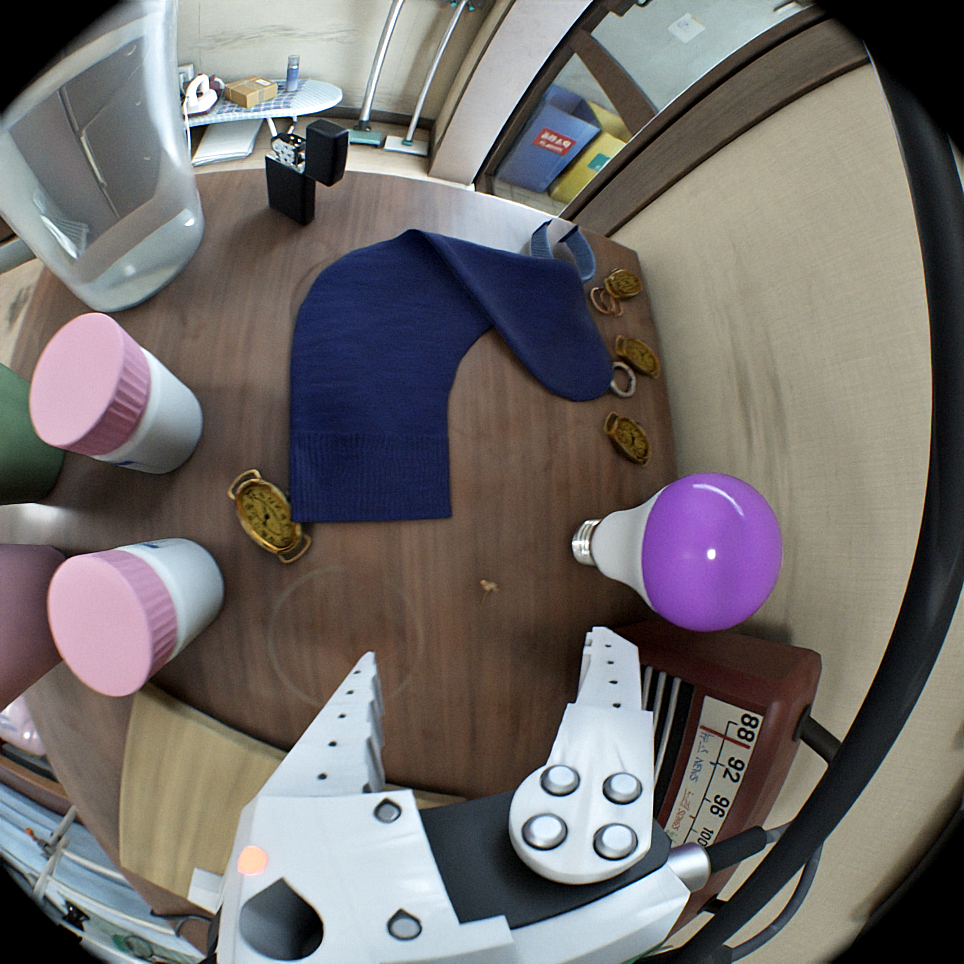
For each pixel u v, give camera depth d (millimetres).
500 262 174
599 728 52
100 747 87
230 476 133
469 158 906
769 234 138
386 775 145
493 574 173
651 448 220
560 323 188
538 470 186
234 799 105
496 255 172
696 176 174
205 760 104
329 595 145
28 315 81
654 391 226
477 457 174
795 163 95
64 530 97
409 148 949
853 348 107
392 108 870
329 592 145
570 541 190
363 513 149
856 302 97
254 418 138
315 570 144
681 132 162
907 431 82
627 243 263
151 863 70
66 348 54
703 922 101
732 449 196
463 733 161
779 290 144
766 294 154
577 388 196
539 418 188
